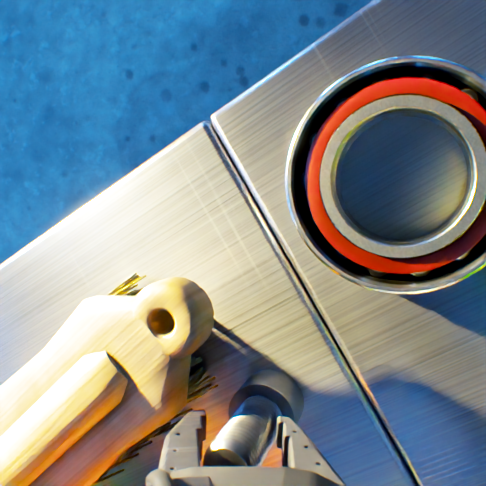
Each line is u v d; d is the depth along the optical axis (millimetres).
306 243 214
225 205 244
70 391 210
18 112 1317
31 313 285
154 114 1204
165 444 185
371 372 232
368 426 235
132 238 261
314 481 144
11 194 1352
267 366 247
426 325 222
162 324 213
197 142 245
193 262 252
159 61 1185
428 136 214
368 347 231
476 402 219
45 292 281
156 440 270
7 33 1301
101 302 215
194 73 1163
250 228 241
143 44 1193
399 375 228
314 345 238
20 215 1351
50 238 276
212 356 255
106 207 264
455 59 207
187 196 249
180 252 254
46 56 1274
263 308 244
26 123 1314
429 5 208
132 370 209
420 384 226
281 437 204
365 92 202
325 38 222
